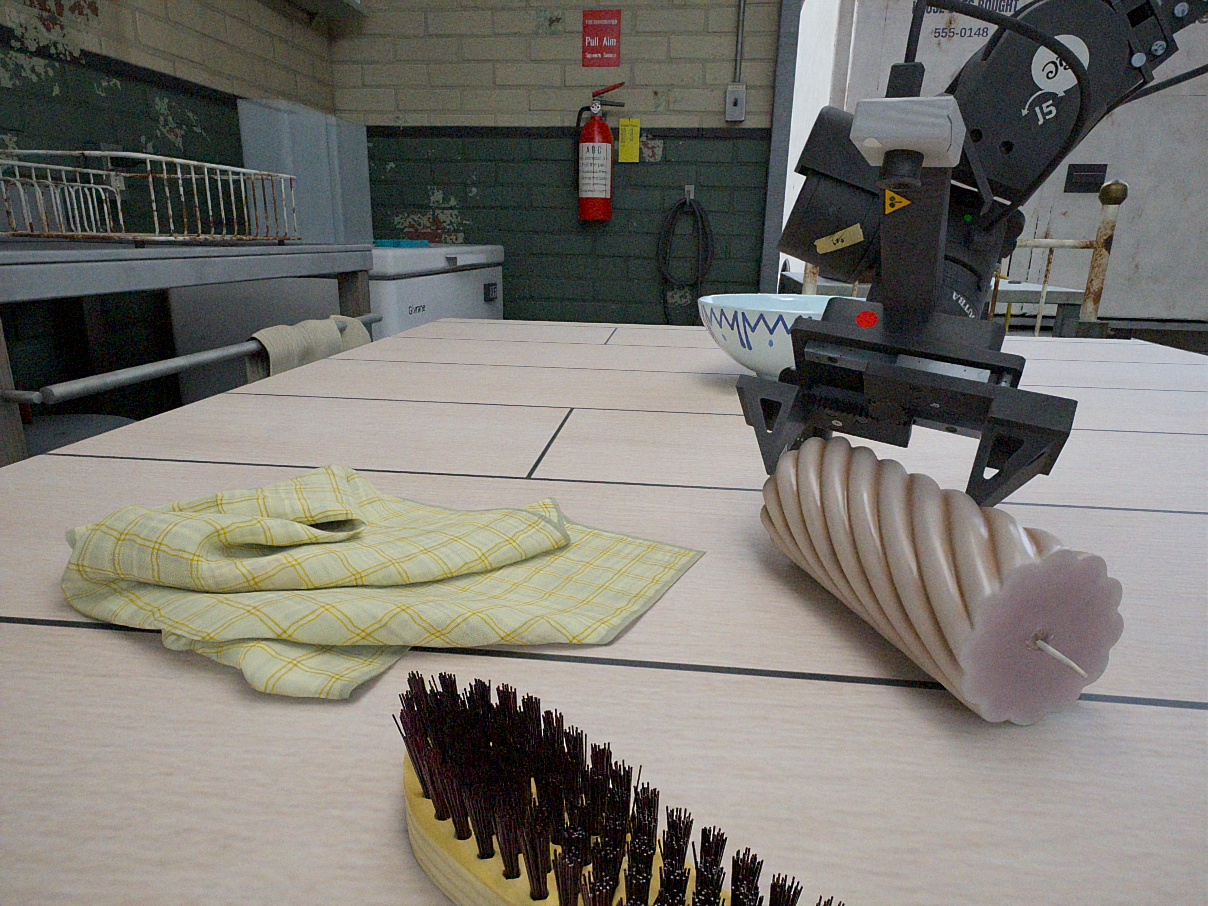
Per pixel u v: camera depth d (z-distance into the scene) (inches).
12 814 8.76
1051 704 10.72
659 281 101.46
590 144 93.16
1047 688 10.61
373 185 103.01
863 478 13.17
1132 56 13.70
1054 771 9.84
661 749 10.06
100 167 61.48
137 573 12.77
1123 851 8.58
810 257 16.29
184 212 43.03
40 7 57.03
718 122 95.08
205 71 75.42
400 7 96.43
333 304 64.75
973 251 15.07
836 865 8.28
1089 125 13.89
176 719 10.47
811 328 14.83
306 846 8.37
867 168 15.09
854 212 15.34
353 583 13.61
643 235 100.11
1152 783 9.67
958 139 11.68
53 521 17.28
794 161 190.54
